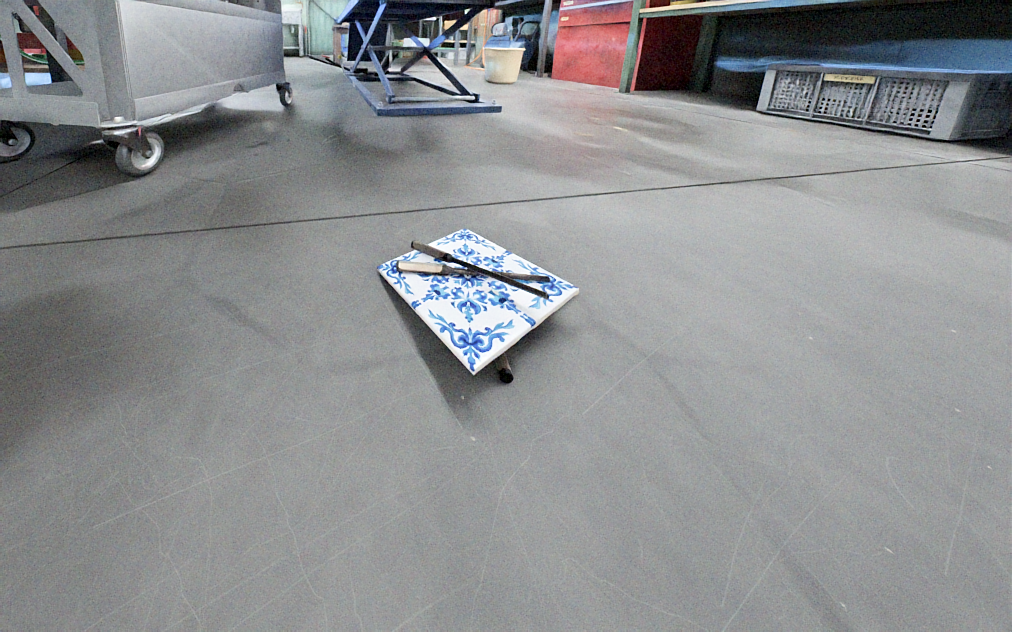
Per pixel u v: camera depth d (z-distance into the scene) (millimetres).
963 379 244
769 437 206
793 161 717
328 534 162
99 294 313
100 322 282
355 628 136
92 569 150
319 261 365
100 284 325
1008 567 155
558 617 140
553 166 665
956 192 571
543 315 259
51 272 341
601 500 176
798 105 1225
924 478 187
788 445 202
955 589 148
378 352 258
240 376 238
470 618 139
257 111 1146
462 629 136
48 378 235
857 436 207
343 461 191
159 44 597
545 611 141
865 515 172
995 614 142
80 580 147
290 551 157
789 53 1508
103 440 199
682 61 1873
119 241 395
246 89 904
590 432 207
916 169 680
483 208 489
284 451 195
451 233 423
